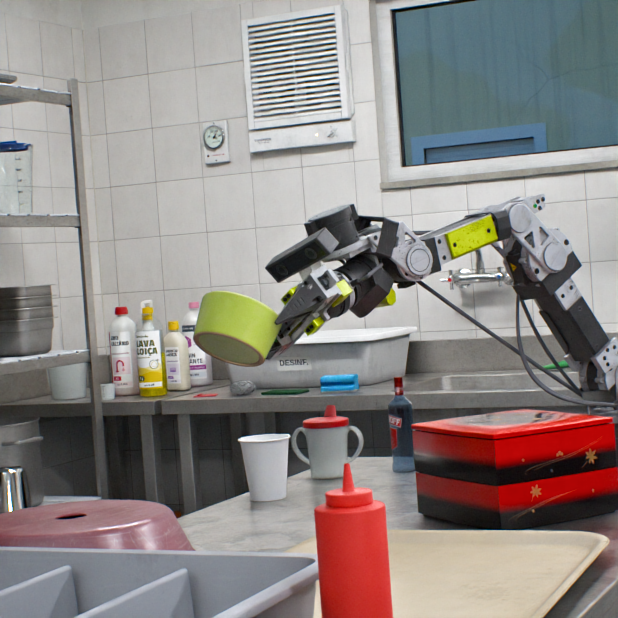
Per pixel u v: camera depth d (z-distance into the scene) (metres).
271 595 1.069
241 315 1.785
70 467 4.625
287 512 2.015
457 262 4.288
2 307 3.835
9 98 3.744
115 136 4.785
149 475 4.076
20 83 4.490
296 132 4.460
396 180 4.422
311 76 4.442
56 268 4.613
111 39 4.772
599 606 1.401
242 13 4.555
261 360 1.818
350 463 2.468
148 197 4.743
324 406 3.792
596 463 1.822
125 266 4.796
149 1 4.700
